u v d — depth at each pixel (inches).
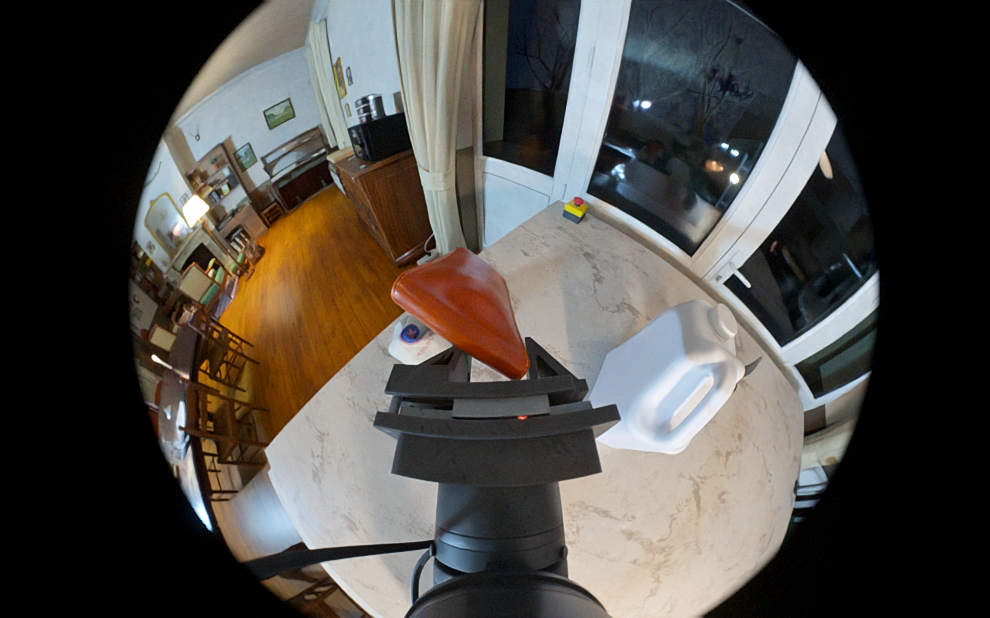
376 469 8.99
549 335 16.07
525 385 2.99
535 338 15.88
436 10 9.33
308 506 5.19
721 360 4.34
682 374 5.64
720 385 3.98
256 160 57.03
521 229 24.12
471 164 45.34
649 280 20.33
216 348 20.90
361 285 61.14
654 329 8.64
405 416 2.57
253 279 60.29
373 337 50.47
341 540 4.35
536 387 2.94
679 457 9.16
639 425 6.14
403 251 61.94
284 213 104.33
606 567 4.45
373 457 9.48
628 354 10.30
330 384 12.06
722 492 5.49
